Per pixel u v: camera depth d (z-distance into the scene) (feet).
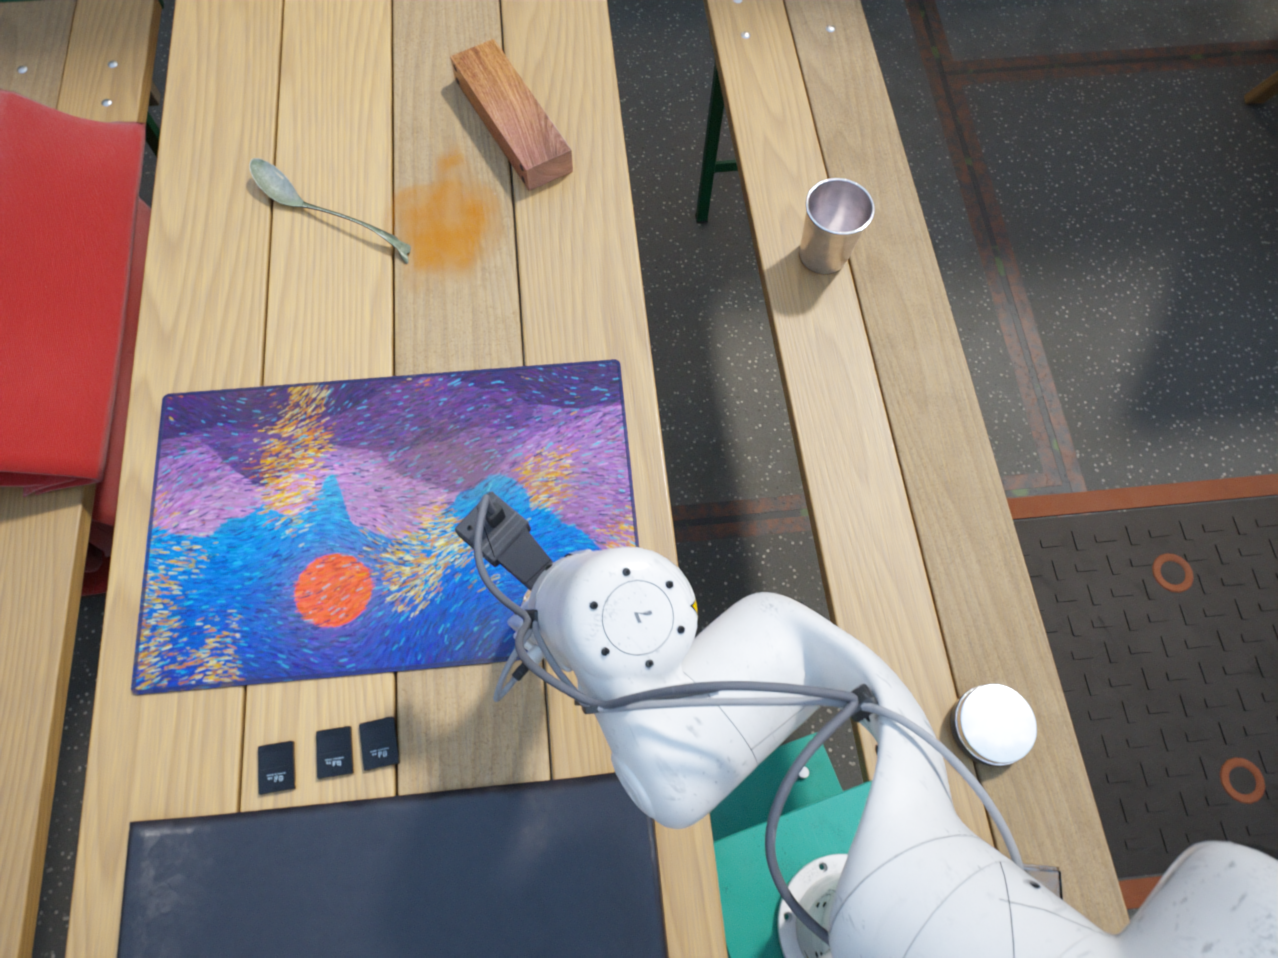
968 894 1.177
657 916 2.254
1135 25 6.917
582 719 2.485
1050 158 6.428
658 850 2.363
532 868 2.339
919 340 4.080
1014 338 5.873
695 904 2.316
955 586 3.655
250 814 2.382
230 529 2.670
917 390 3.985
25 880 3.217
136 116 4.519
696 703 1.478
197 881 2.315
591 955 2.265
